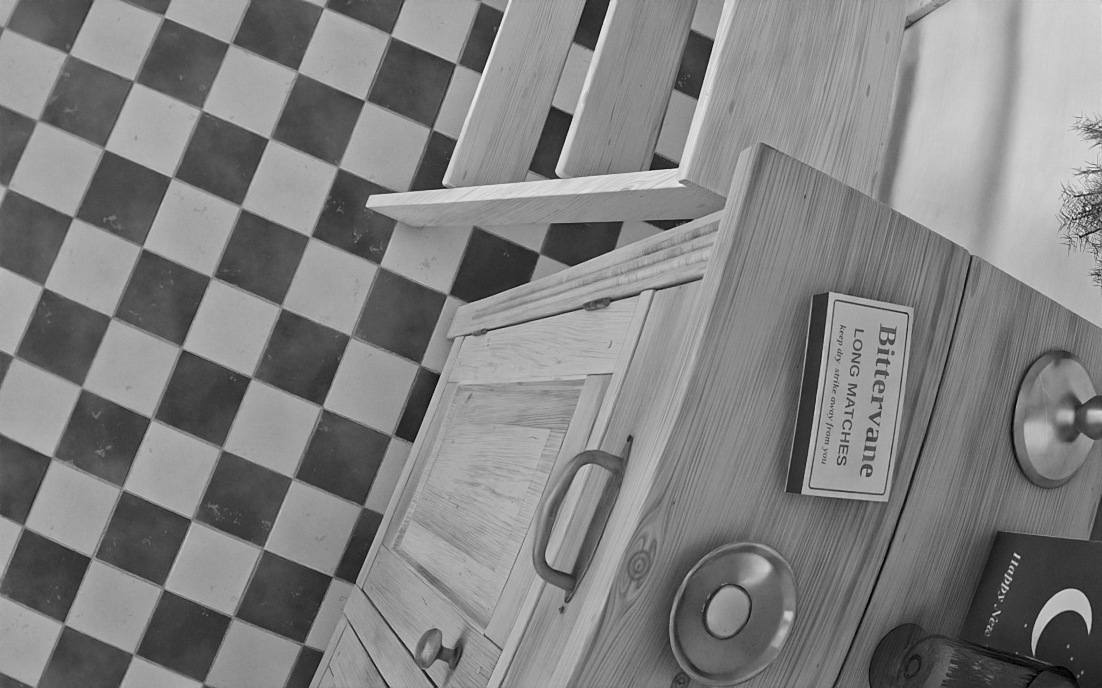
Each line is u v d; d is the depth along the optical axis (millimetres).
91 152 1509
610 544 573
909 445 561
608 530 640
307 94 1527
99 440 1436
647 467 571
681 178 844
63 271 1478
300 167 1508
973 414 565
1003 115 899
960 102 998
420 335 1466
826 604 544
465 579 913
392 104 1526
